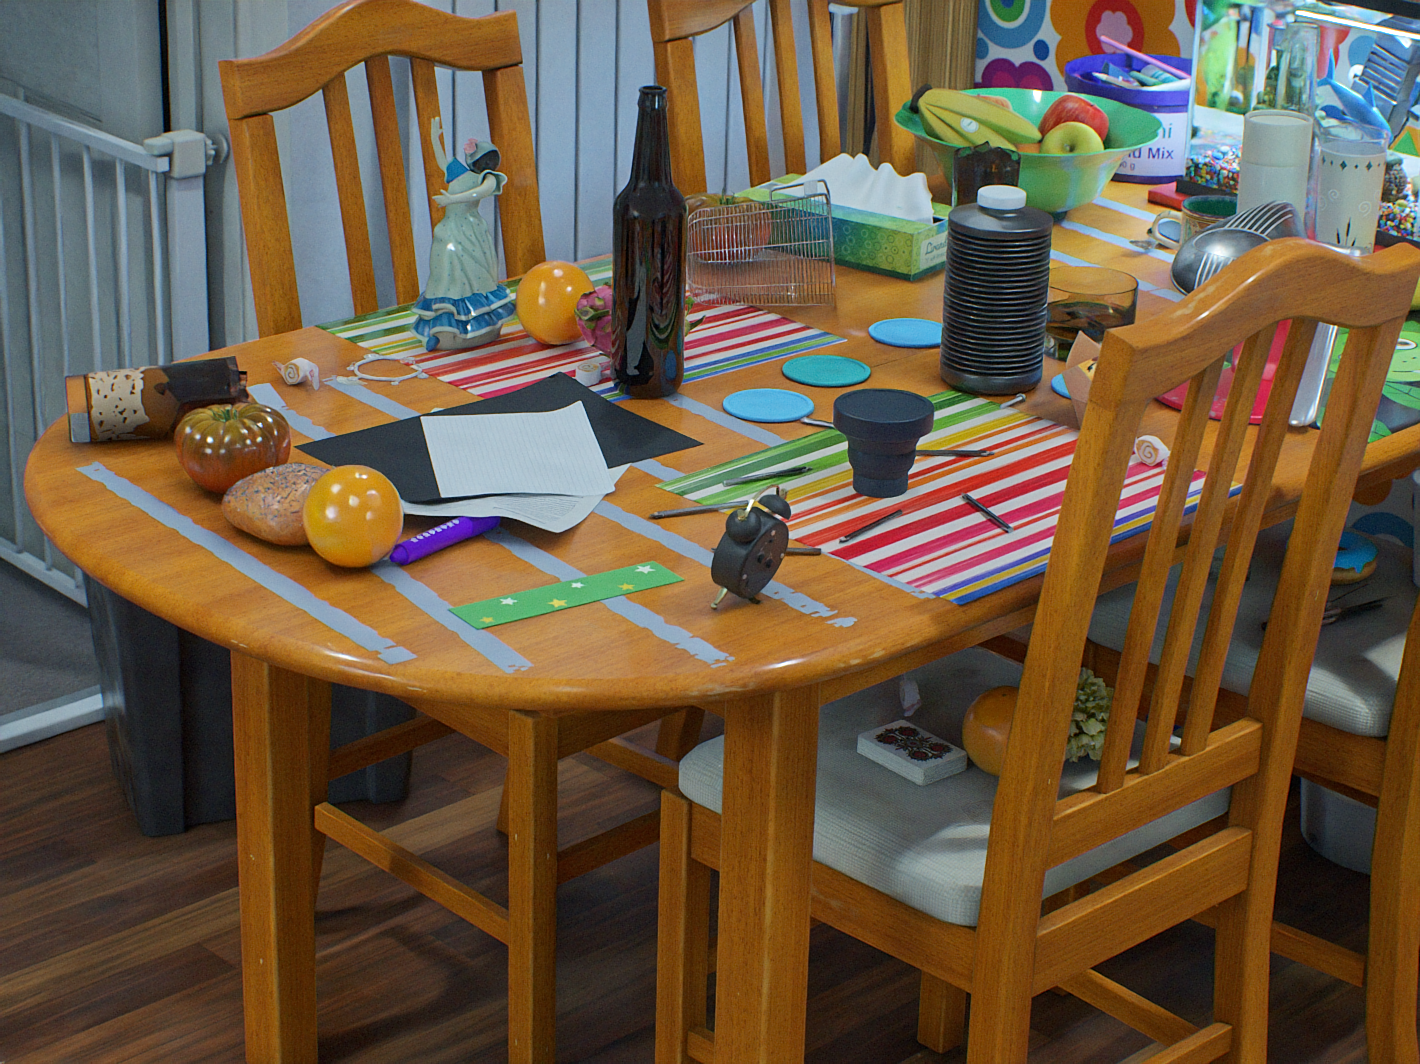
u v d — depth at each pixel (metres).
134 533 2.432
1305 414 2.723
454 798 3.641
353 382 2.791
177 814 3.522
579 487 2.551
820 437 2.685
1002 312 2.771
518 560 2.400
